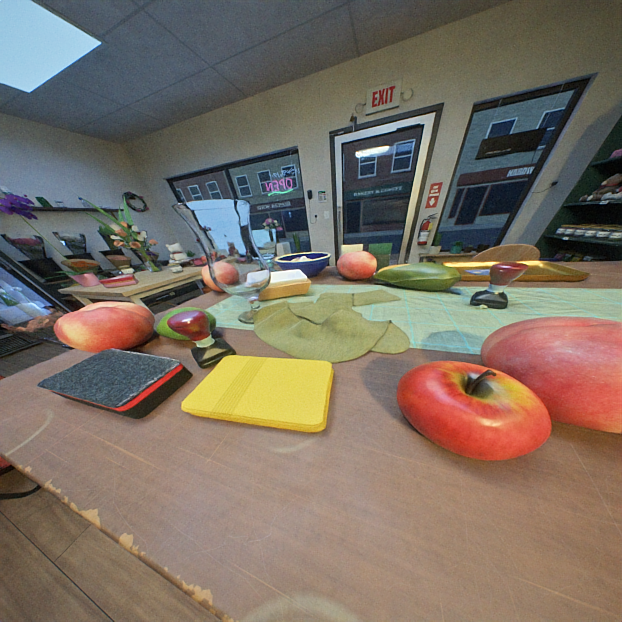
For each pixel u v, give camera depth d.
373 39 1.557
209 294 0.451
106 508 0.104
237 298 0.404
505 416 0.084
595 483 0.096
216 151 2.541
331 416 0.141
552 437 0.116
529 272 0.384
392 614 0.069
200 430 0.140
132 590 0.530
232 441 0.131
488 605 0.069
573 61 1.448
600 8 1.298
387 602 0.071
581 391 0.092
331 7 1.295
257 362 0.180
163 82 1.784
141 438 0.138
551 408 0.103
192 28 1.343
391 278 0.360
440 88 1.701
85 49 1.402
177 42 1.429
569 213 1.630
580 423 0.100
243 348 0.232
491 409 0.087
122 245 1.391
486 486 0.098
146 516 0.099
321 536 0.087
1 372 1.561
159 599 0.513
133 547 0.090
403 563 0.079
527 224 2.150
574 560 0.076
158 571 0.084
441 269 0.307
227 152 2.512
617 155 1.313
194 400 0.145
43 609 0.515
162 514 0.099
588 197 1.446
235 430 0.138
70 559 0.593
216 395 0.148
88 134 2.504
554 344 0.104
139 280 1.372
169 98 1.997
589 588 0.070
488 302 0.265
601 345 0.094
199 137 2.487
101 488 0.112
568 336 0.104
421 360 0.186
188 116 2.329
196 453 0.125
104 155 2.699
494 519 0.088
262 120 2.194
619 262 0.402
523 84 1.572
